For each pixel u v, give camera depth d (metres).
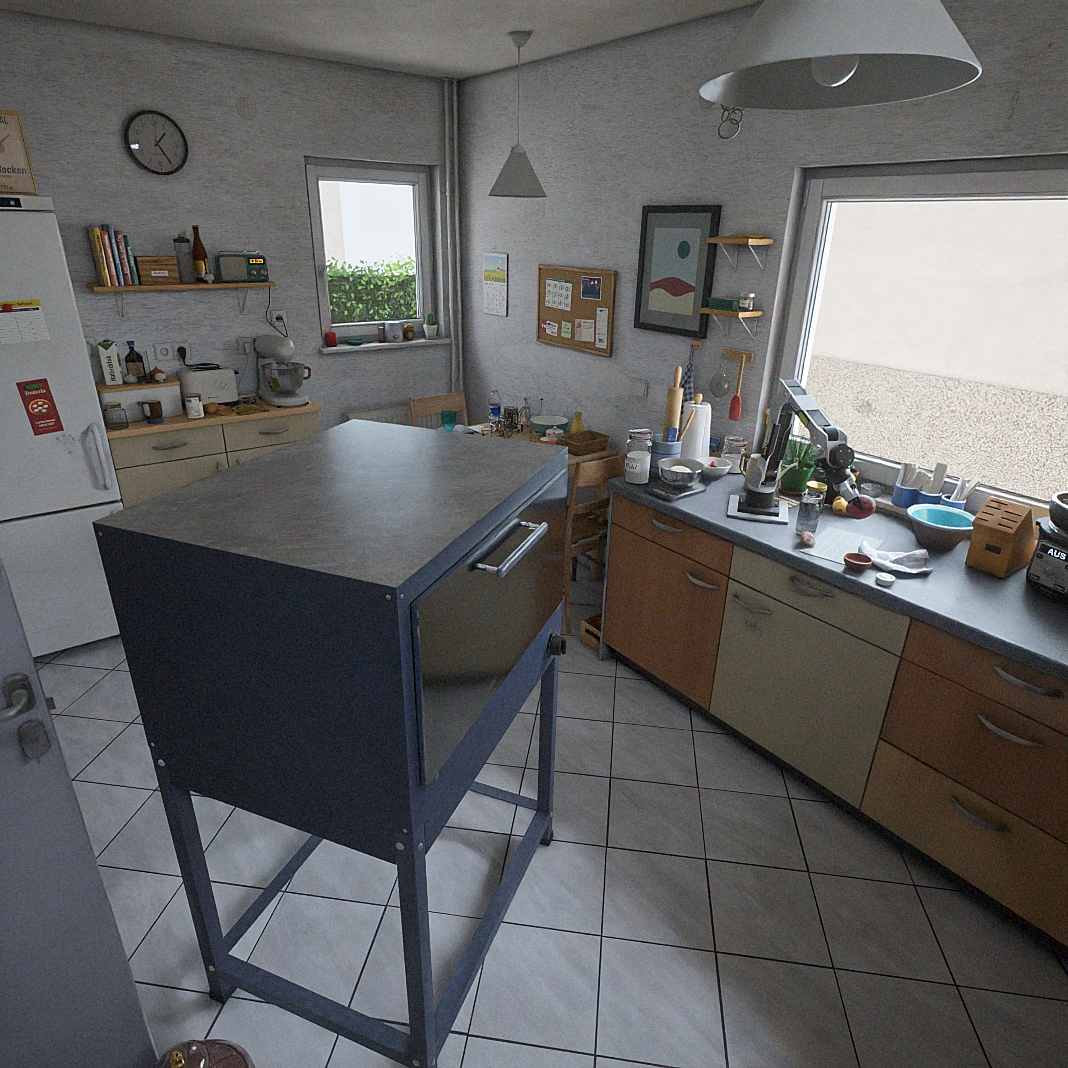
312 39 3.132
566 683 2.998
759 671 2.436
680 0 2.486
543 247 3.710
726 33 2.616
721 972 1.844
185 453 3.393
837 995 1.795
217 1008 1.733
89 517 2.966
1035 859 1.835
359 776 1.234
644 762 2.564
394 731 1.159
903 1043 1.691
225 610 1.200
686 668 2.726
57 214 3.101
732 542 2.402
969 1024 1.735
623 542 2.853
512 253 3.930
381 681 1.127
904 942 1.933
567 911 1.999
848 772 2.237
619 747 2.635
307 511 1.307
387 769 1.200
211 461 3.479
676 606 2.692
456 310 4.445
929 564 2.154
